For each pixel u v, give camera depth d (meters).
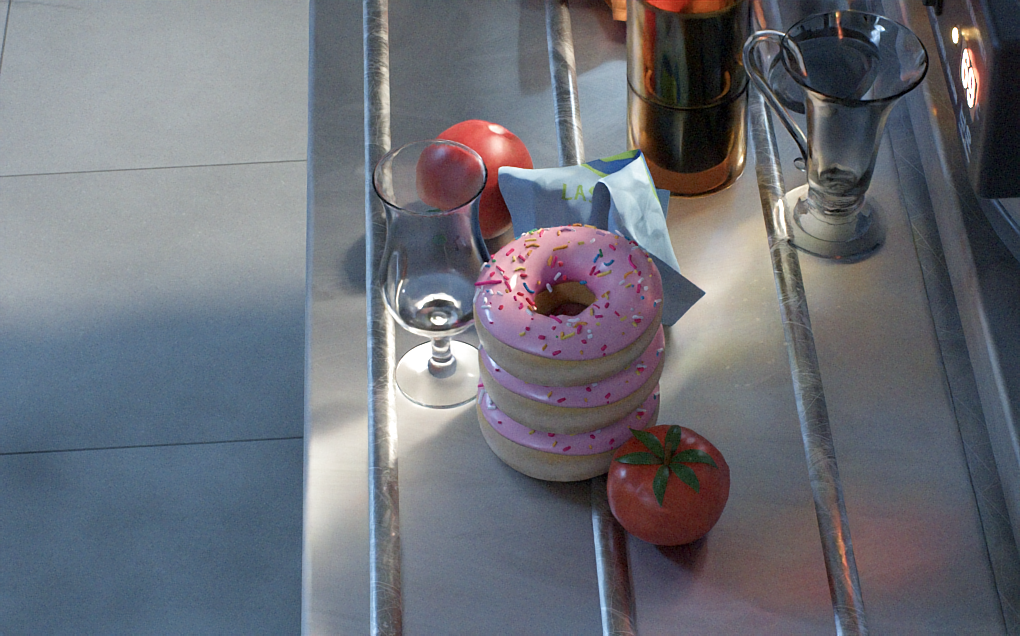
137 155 2.773
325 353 1.341
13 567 2.362
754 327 1.348
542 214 1.345
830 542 1.238
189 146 2.782
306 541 1.251
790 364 1.327
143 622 2.313
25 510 2.412
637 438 1.233
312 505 1.266
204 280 2.631
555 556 1.239
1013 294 1.284
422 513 1.260
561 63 1.503
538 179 1.339
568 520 1.255
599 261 1.238
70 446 2.469
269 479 2.433
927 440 1.287
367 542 1.248
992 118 1.199
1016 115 1.198
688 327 1.349
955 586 1.220
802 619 1.208
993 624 1.203
